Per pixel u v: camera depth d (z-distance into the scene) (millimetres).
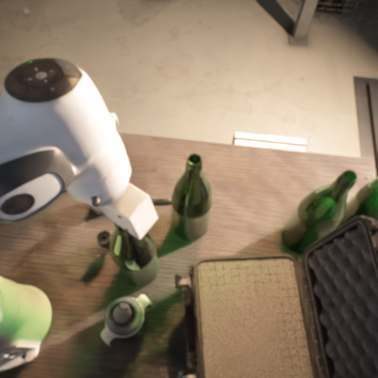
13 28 2145
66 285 879
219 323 723
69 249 917
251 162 1026
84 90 379
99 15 2195
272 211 963
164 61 2042
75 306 858
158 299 866
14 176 371
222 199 977
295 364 693
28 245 920
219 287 753
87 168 440
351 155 1789
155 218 572
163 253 914
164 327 840
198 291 750
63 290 874
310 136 1835
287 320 726
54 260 905
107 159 451
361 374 599
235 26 2162
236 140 1094
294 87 1968
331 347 676
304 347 706
